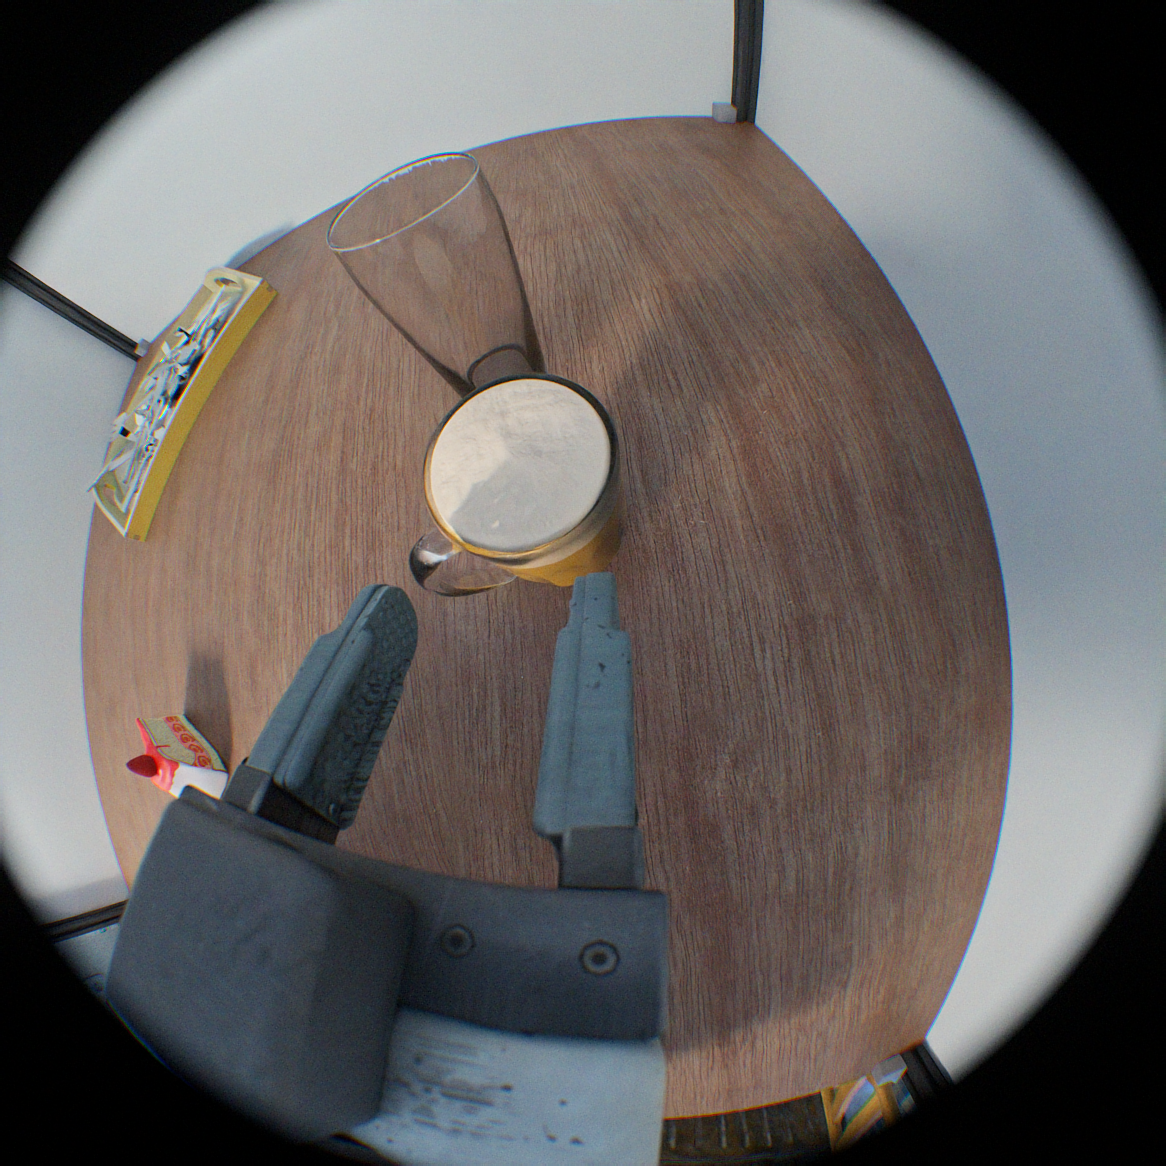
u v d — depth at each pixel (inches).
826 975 6.69
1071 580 5.06
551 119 13.85
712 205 11.62
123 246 10.32
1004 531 7.63
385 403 12.11
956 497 8.56
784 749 8.53
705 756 8.85
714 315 10.70
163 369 13.86
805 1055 5.69
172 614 12.90
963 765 7.28
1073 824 3.44
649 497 10.11
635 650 9.56
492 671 10.05
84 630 15.57
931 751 7.63
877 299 9.90
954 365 8.28
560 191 12.96
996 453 7.46
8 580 9.11
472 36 7.76
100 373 16.33
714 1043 6.68
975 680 7.65
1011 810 6.14
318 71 7.11
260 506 12.52
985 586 7.99
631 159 12.88
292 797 2.70
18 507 10.00
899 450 9.11
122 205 7.48
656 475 10.17
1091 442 3.82
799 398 9.86
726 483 9.84
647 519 10.03
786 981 6.94
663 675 9.35
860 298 10.01
